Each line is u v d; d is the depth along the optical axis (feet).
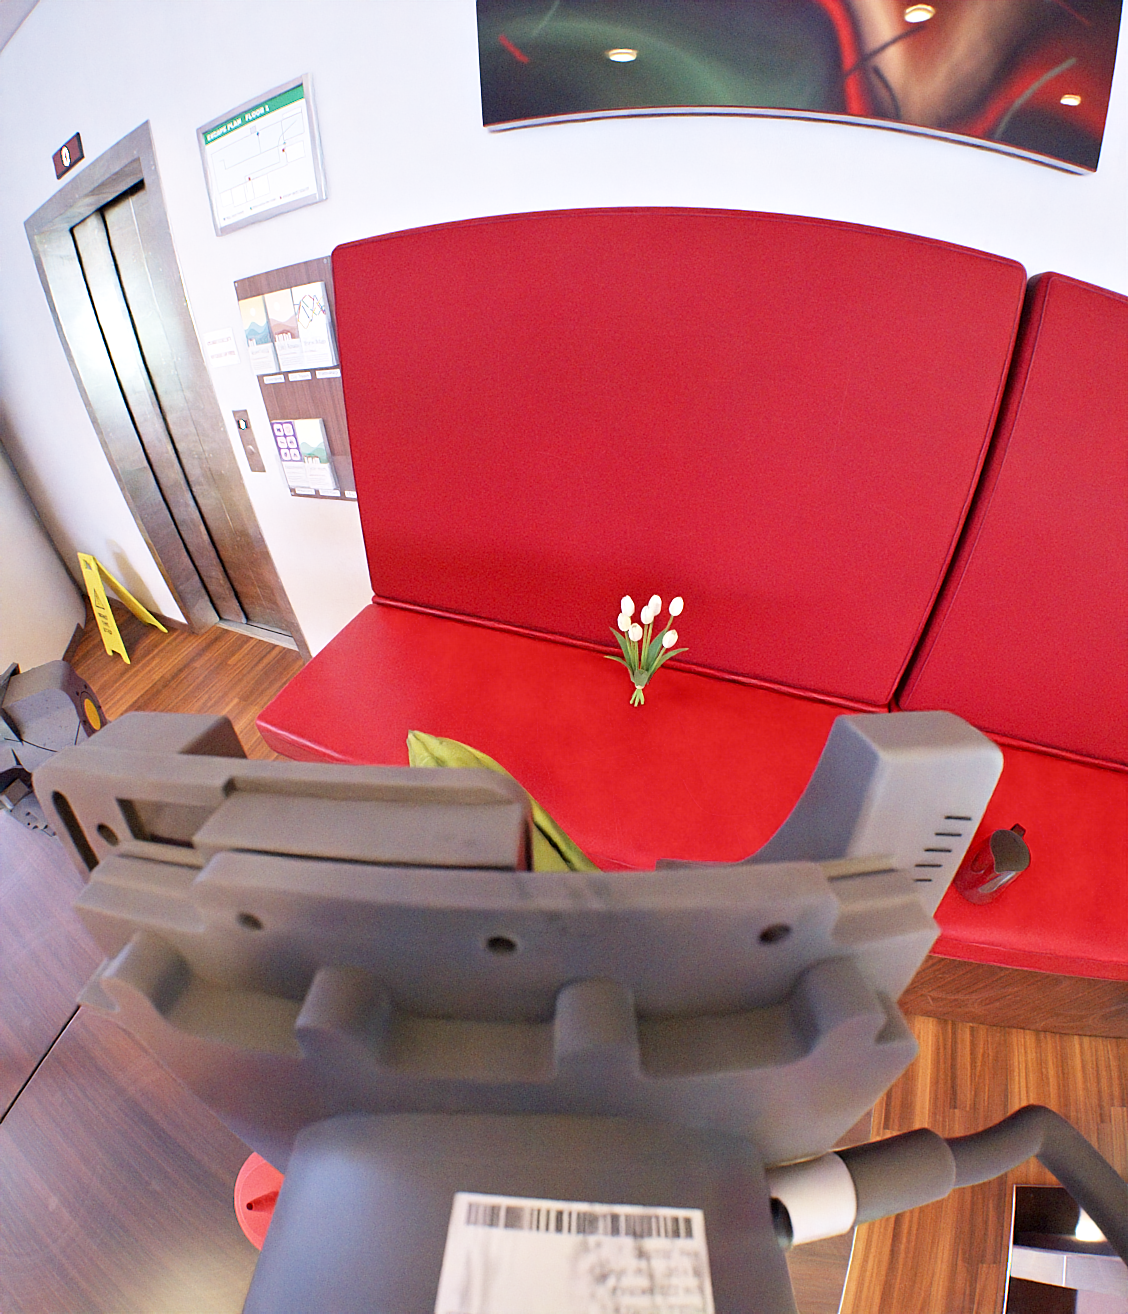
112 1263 0.538
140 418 5.741
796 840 0.220
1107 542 2.098
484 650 3.880
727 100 1.750
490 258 2.591
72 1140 0.731
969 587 2.616
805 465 2.650
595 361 2.749
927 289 1.915
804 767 2.964
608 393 2.830
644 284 2.420
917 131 1.569
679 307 2.429
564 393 2.917
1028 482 2.176
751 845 2.596
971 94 1.286
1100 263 1.571
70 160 2.798
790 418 2.544
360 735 3.258
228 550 7.149
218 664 7.413
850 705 3.359
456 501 3.604
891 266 1.926
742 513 2.938
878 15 1.202
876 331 2.130
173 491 6.519
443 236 2.589
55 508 7.501
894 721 0.181
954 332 1.970
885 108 1.508
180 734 0.172
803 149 1.892
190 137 2.596
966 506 2.413
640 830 2.705
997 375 1.985
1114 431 1.814
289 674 7.191
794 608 3.135
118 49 2.025
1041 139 1.269
